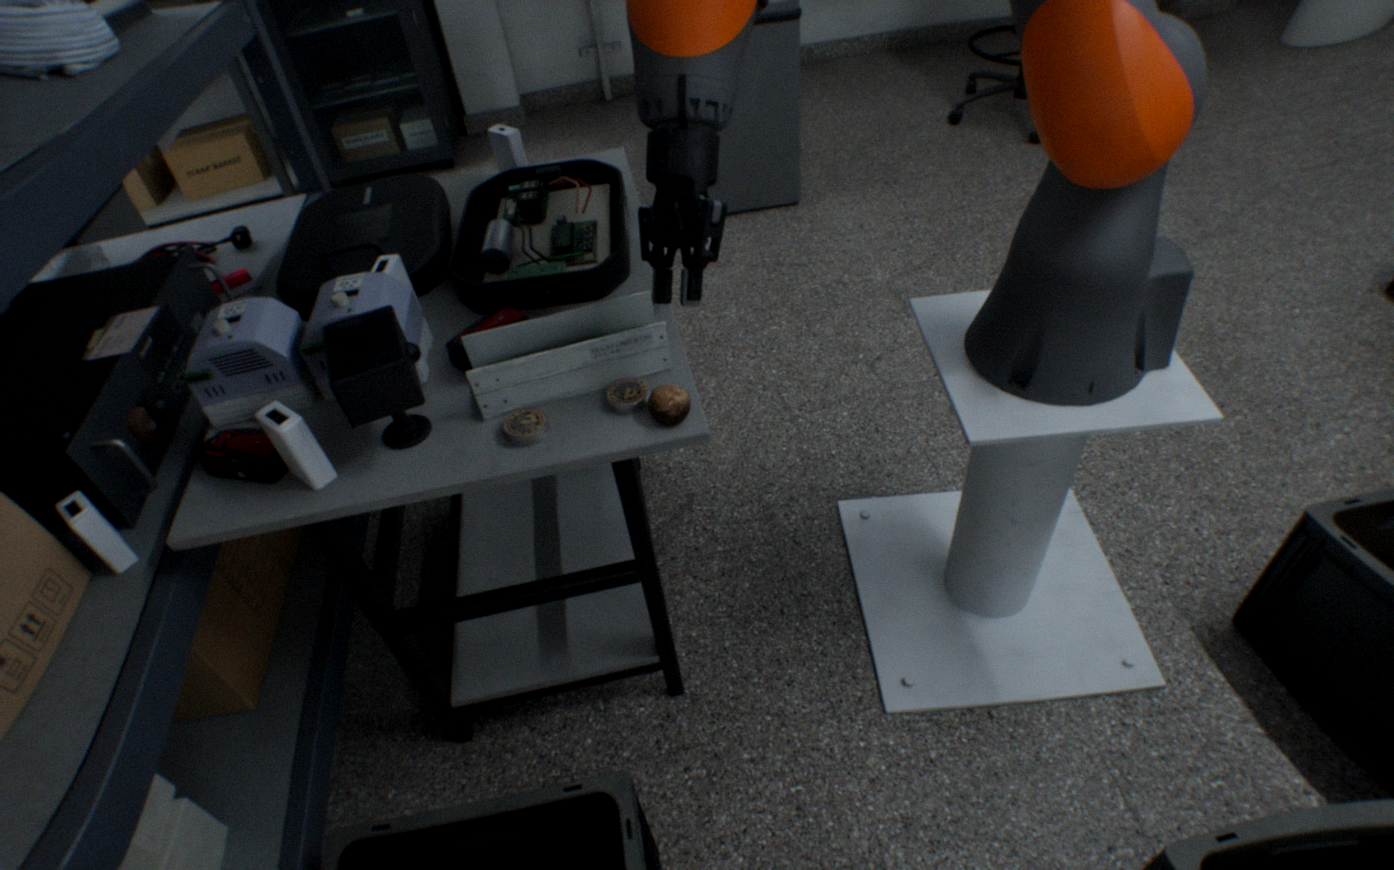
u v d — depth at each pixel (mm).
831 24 3560
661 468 1809
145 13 1256
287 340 904
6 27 966
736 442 1845
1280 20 3451
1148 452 1678
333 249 1067
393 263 992
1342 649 1147
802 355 2060
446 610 1107
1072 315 938
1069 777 1207
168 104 1003
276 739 1090
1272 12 3537
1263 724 1223
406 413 907
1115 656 1334
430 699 1251
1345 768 1169
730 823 1220
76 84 969
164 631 799
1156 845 1115
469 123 3427
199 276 1172
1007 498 1199
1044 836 1148
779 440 1833
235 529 802
